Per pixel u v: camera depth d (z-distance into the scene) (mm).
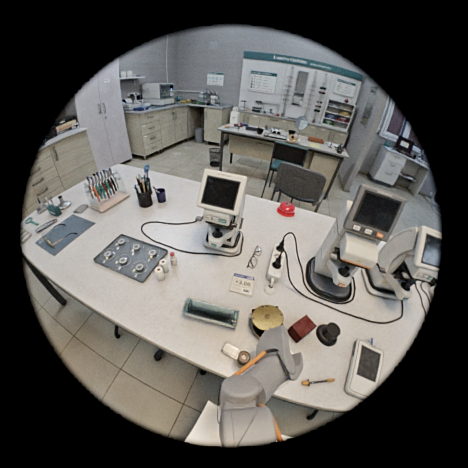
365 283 764
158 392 973
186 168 3335
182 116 4038
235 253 846
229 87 4079
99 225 902
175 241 869
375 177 3750
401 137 3359
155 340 541
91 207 995
